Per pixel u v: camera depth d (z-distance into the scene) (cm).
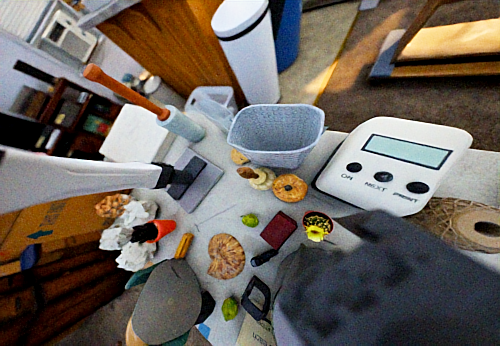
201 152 42.4
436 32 72.1
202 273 33.1
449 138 14.1
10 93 139.9
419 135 15.1
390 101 87.2
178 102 148.2
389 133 16.2
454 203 16.2
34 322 85.1
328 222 21.8
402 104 84.5
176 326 23.0
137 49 105.2
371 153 16.4
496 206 18.6
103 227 49.6
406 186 14.6
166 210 42.7
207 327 29.8
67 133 177.9
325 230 19.8
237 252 29.6
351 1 113.6
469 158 20.5
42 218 35.4
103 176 14.2
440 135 14.4
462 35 67.6
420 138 15.0
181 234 38.3
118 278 127.0
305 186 26.2
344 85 100.6
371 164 16.2
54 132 151.9
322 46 114.6
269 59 78.0
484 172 19.7
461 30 68.2
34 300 85.5
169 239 39.6
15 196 8.6
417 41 74.5
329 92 103.8
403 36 77.2
